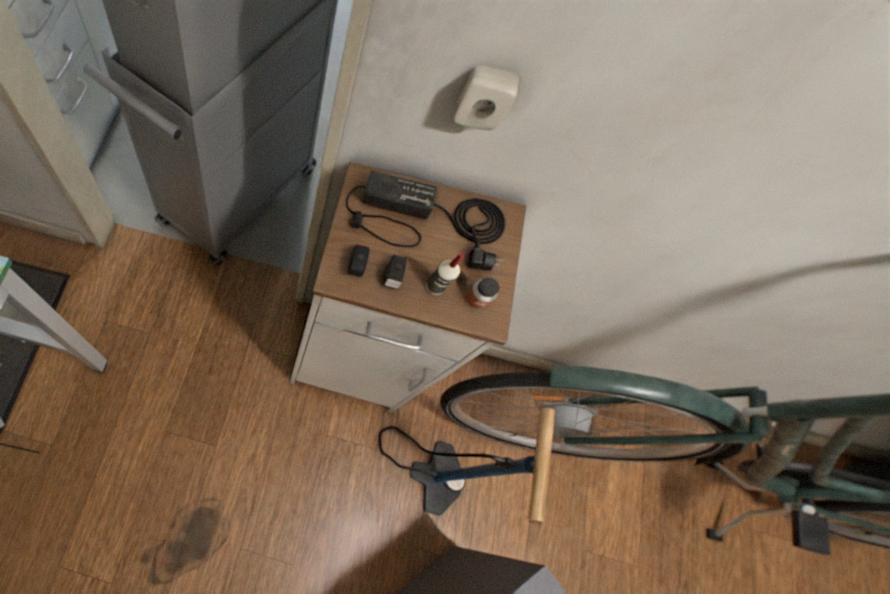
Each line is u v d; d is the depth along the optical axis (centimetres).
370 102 88.7
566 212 100.1
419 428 165.1
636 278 113.1
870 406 78.9
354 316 100.8
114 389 167.8
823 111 68.1
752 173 80.0
